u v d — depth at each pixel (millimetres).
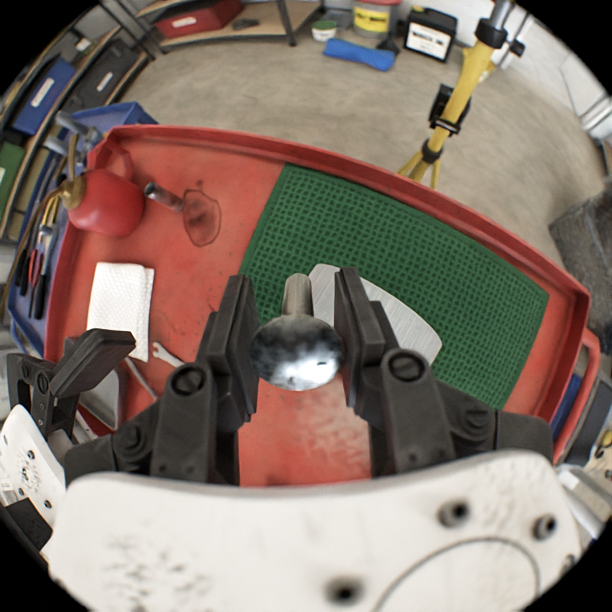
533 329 250
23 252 475
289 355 78
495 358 258
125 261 320
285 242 287
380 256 274
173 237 308
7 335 1370
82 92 935
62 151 376
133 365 309
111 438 53
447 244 264
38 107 667
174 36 1094
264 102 1159
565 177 931
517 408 257
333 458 289
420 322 161
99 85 1028
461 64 989
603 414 657
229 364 66
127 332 103
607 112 472
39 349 465
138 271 304
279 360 79
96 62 841
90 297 332
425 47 937
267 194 291
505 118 977
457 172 1047
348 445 286
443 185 1060
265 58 1152
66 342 321
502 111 976
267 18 1023
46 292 478
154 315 314
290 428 294
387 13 794
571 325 236
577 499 704
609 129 580
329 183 279
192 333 307
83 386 89
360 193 275
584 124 799
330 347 78
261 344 78
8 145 607
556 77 824
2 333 1299
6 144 585
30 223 159
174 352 311
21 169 811
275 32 1019
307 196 283
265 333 76
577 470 682
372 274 276
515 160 990
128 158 292
